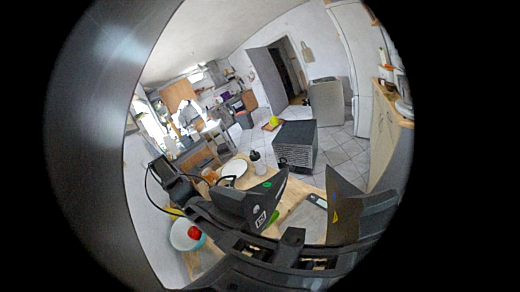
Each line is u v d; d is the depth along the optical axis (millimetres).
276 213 304
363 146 641
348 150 819
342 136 1046
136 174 481
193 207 77
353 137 868
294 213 275
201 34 1522
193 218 63
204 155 1072
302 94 3305
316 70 1705
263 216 62
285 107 2983
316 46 1324
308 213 241
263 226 63
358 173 513
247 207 50
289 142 1016
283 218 296
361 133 710
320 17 730
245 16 1316
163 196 613
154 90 2361
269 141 2048
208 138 3479
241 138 2734
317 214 214
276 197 75
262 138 2267
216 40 2054
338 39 779
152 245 190
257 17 1420
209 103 3932
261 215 60
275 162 1508
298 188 376
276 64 4704
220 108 3542
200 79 3738
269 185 72
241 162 738
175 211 449
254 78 3590
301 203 294
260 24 1786
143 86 2169
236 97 3746
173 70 2544
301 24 1201
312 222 201
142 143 826
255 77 3509
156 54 1359
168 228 379
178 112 1930
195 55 2392
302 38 1453
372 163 332
